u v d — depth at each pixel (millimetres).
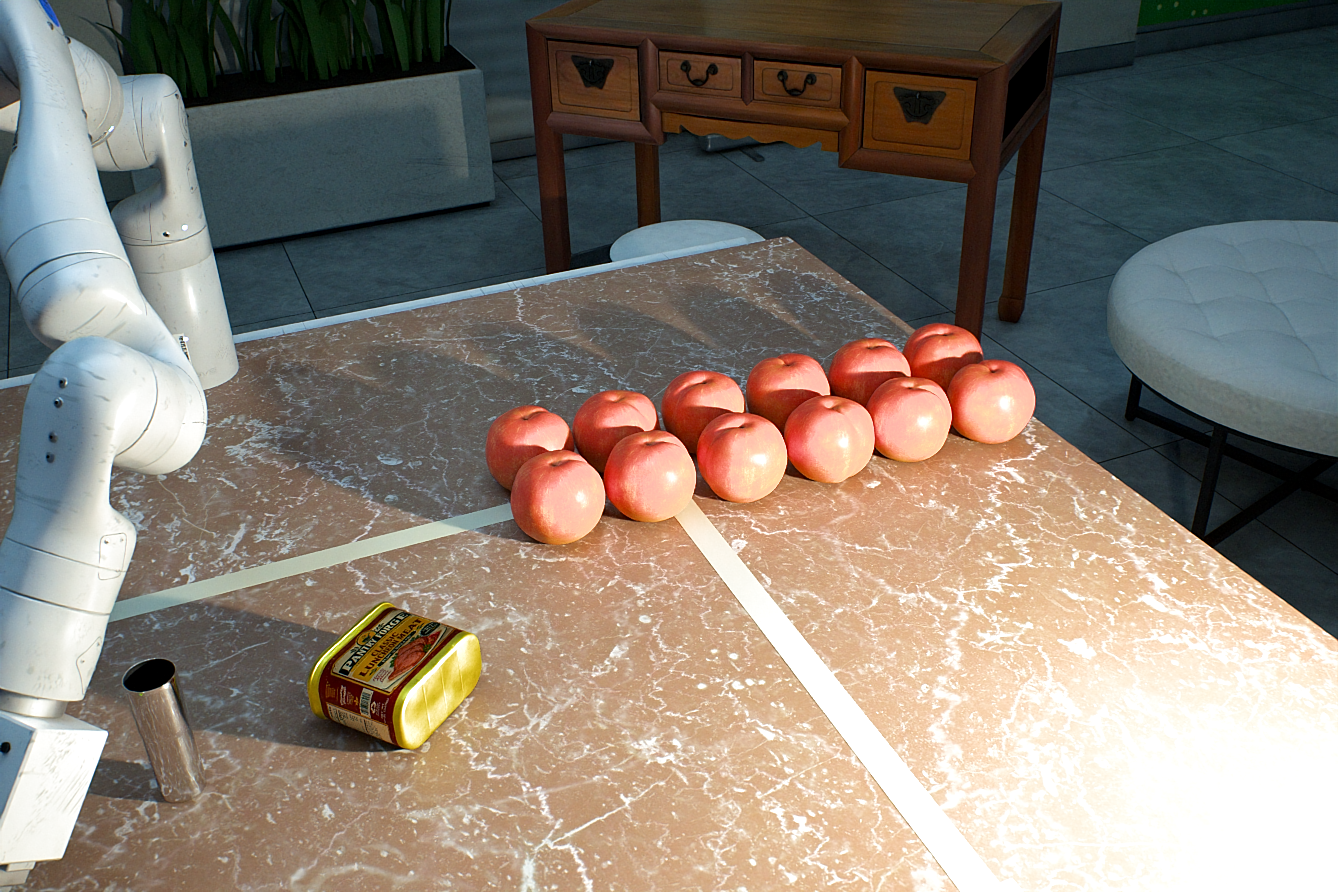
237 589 1108
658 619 1056
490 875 838
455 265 3934
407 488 1236
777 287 1604
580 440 1216
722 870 836
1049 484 1209
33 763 716
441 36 4196
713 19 3028
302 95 3932
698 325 1520
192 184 1331
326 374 1442
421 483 1243
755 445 1156
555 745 937
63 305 778
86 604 748
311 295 3777
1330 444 2219
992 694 969
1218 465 2393
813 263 1664
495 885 831
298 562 1138
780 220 4169
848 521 1168
